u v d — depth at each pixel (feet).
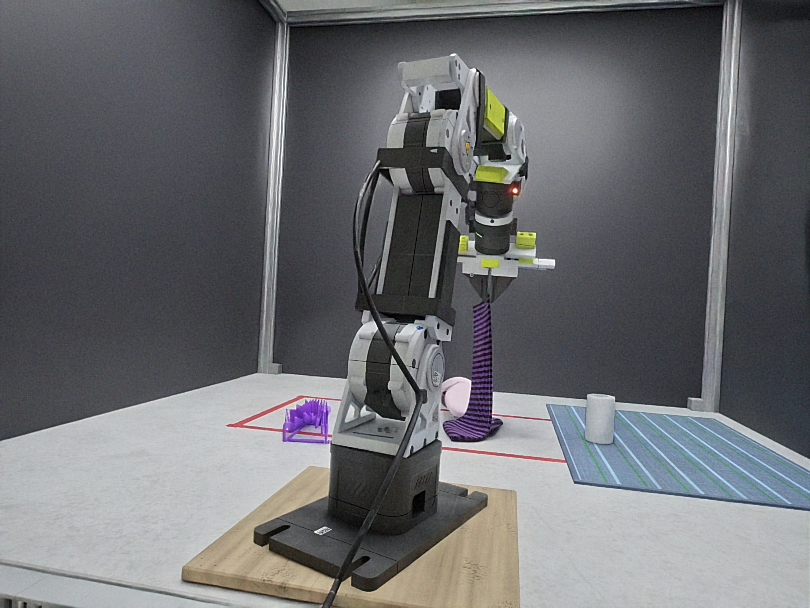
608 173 4.162
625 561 1.500
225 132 3.920
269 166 4.619
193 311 3.647
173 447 2.339
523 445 2.697
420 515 1.517
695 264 4.034
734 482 2.236
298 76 4.677
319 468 2.050
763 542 1.679
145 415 2.891
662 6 4.062
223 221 3.960
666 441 2.895
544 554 1.515
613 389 4.143
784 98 3.192
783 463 2.577
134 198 3.023
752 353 3.425
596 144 4.181
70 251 2.606
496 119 2.113
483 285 2.858
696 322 4.030
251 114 4.284
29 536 1.455
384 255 1.728
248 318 4.421
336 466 1.525
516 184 2.505
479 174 2.409
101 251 2.803
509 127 2.335
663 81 4.088
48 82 2.434
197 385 3.743
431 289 1.629
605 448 2.676
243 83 4.135
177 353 3.496
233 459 2.218
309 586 1.215
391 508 1.429
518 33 4.306
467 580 1.280
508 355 4.303
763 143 3.434
